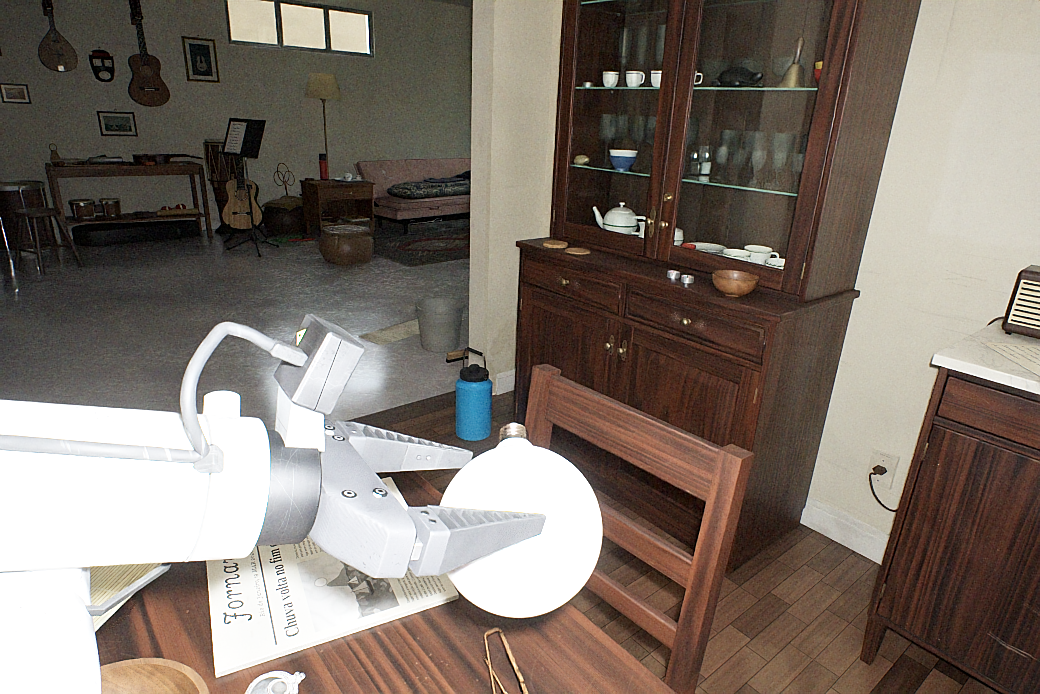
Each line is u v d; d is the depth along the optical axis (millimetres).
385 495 347
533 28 2655
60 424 279
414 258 5834
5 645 230
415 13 7459
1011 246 1634
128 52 5842
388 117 7628
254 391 3054
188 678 587
